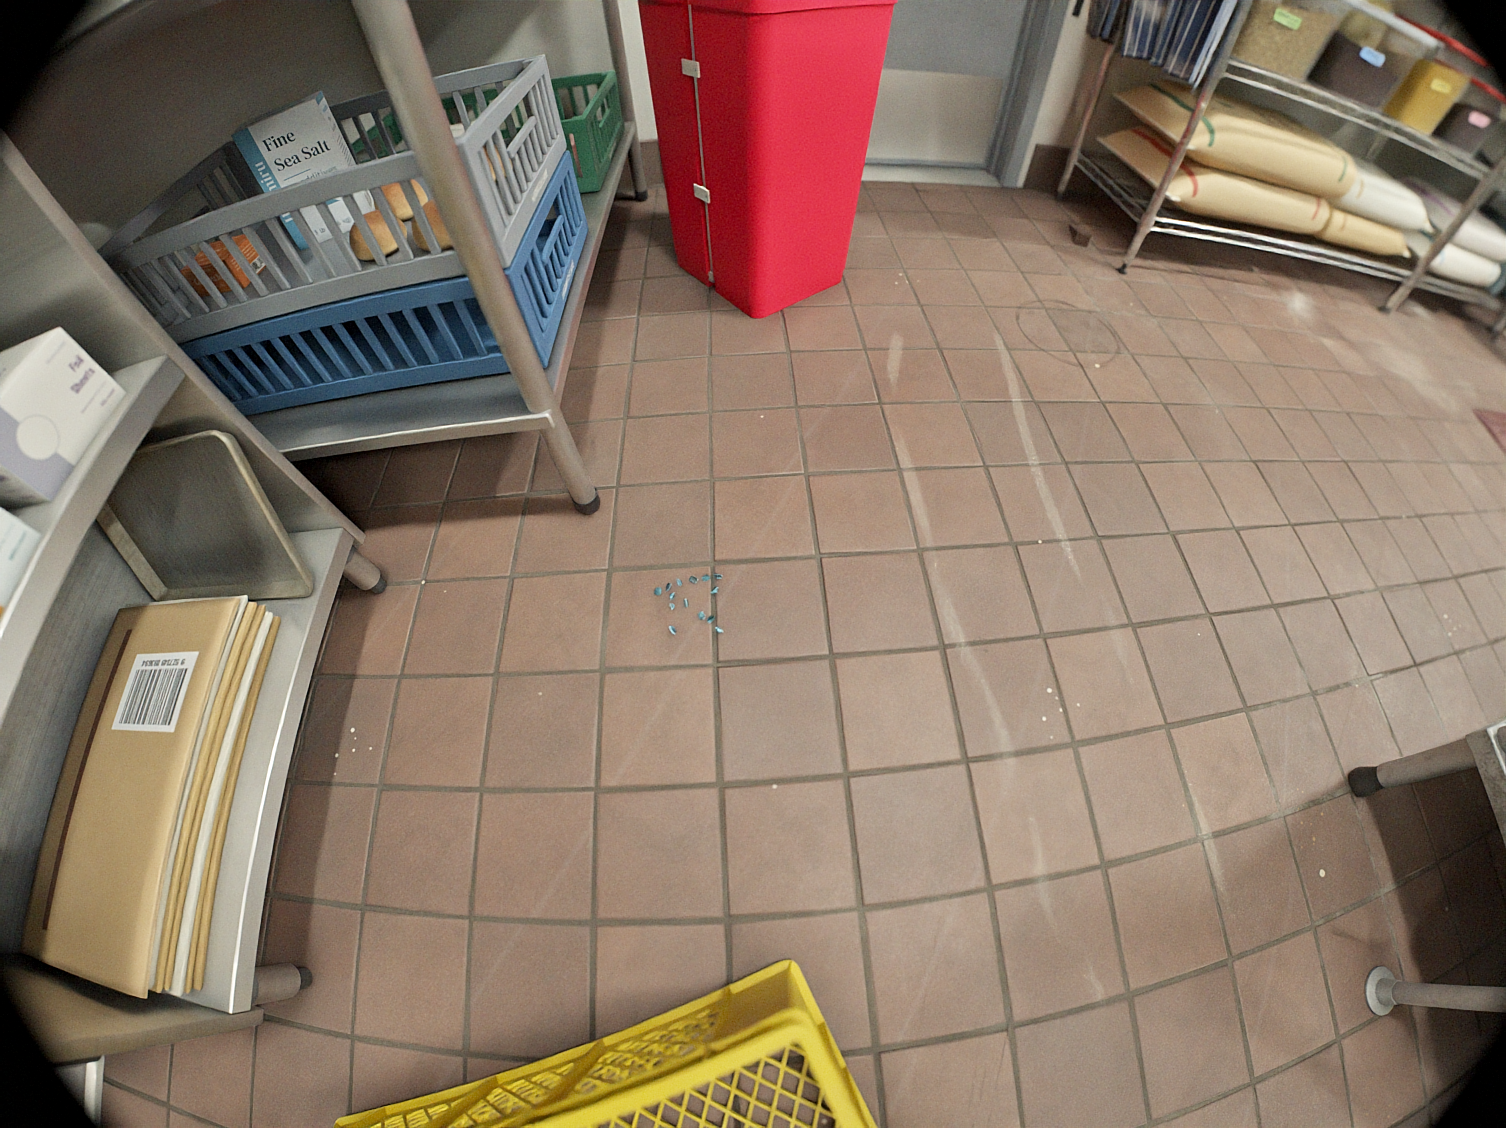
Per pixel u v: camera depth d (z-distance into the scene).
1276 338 1.135
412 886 0.562
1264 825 0.574
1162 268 1.275
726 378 1.001
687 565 0.796
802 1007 0.432
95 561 0.494
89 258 0.286
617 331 1.084
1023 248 1.282
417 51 0.306
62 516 0.284
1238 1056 0.435
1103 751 0.644
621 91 1.141
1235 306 1.200
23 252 0.253
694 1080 0.295
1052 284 1.193
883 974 0.524
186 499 0.518
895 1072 0.468
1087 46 1.116
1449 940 0.449
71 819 0.372
